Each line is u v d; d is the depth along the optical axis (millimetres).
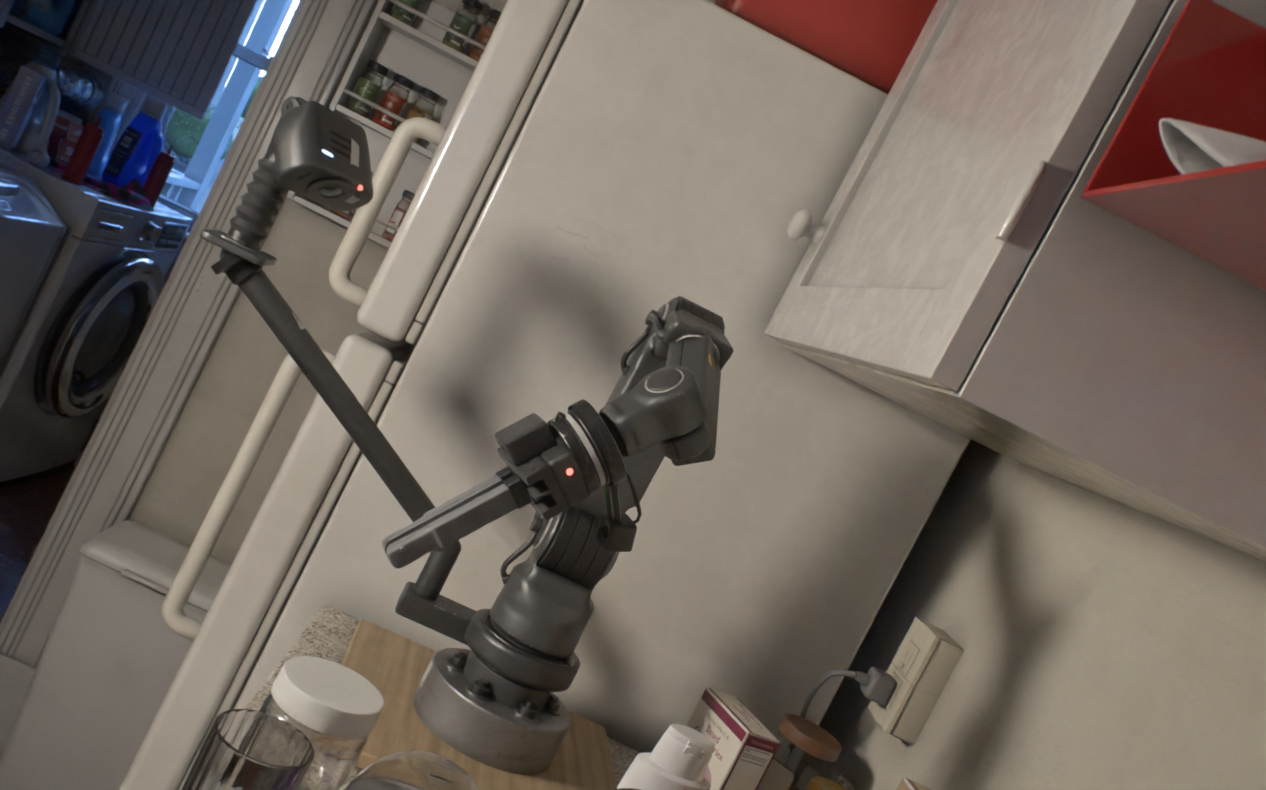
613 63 1276
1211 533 827
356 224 1313
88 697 2141
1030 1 926
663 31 1274
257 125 2247
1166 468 701
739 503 1325
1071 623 1055
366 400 1305
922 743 1213
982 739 1105
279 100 2246
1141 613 965
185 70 3978
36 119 3556
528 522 1320
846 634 1343
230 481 1335
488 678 1090
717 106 1283
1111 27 693
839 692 1482
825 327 1013
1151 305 692
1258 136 664
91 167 3862
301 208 2283
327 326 2306
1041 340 692
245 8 3973
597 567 1089
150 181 3756
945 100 1036
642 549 1327
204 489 2329
